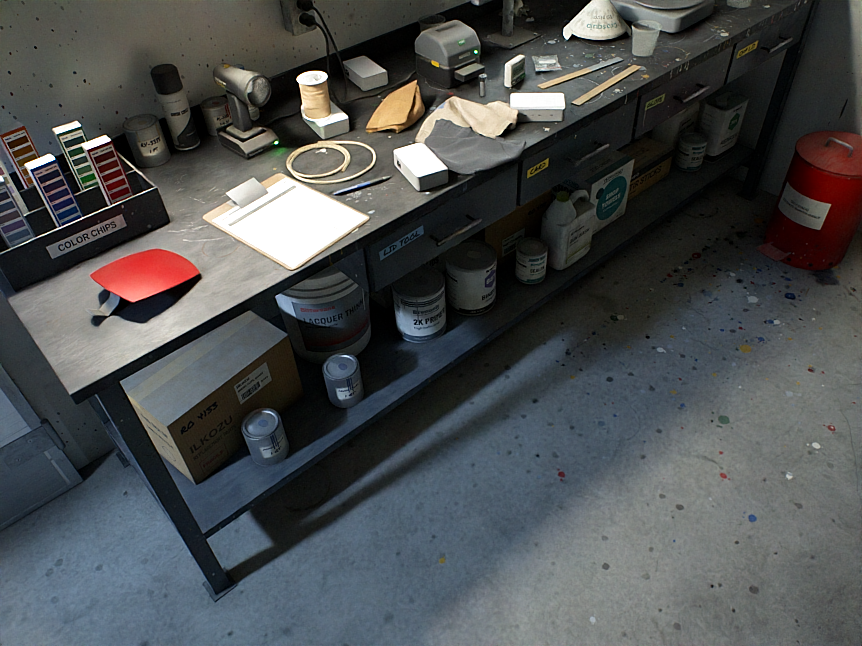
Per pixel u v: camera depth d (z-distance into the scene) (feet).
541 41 6.991
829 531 6.193
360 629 5.769
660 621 5.697
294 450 6.312
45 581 6.213
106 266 4.470
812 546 6.099
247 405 6.163
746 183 9.813
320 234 4.790
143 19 5.281
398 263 5.367
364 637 5.720
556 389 7.530
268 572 6.171
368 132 5.815
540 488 6.653
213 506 5.931
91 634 5.848
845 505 6.368
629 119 6.571
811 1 7.936
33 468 6.446
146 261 4.528
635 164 8.761
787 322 8.090
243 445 6.363
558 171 6.211
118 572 6.241
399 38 6.943
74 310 4.361
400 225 4.977
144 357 4.060
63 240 4.556
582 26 6.857
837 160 7.874
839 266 8.755
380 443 7.126
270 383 6.283
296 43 6.254
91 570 6.268
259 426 6.021
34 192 4.913
